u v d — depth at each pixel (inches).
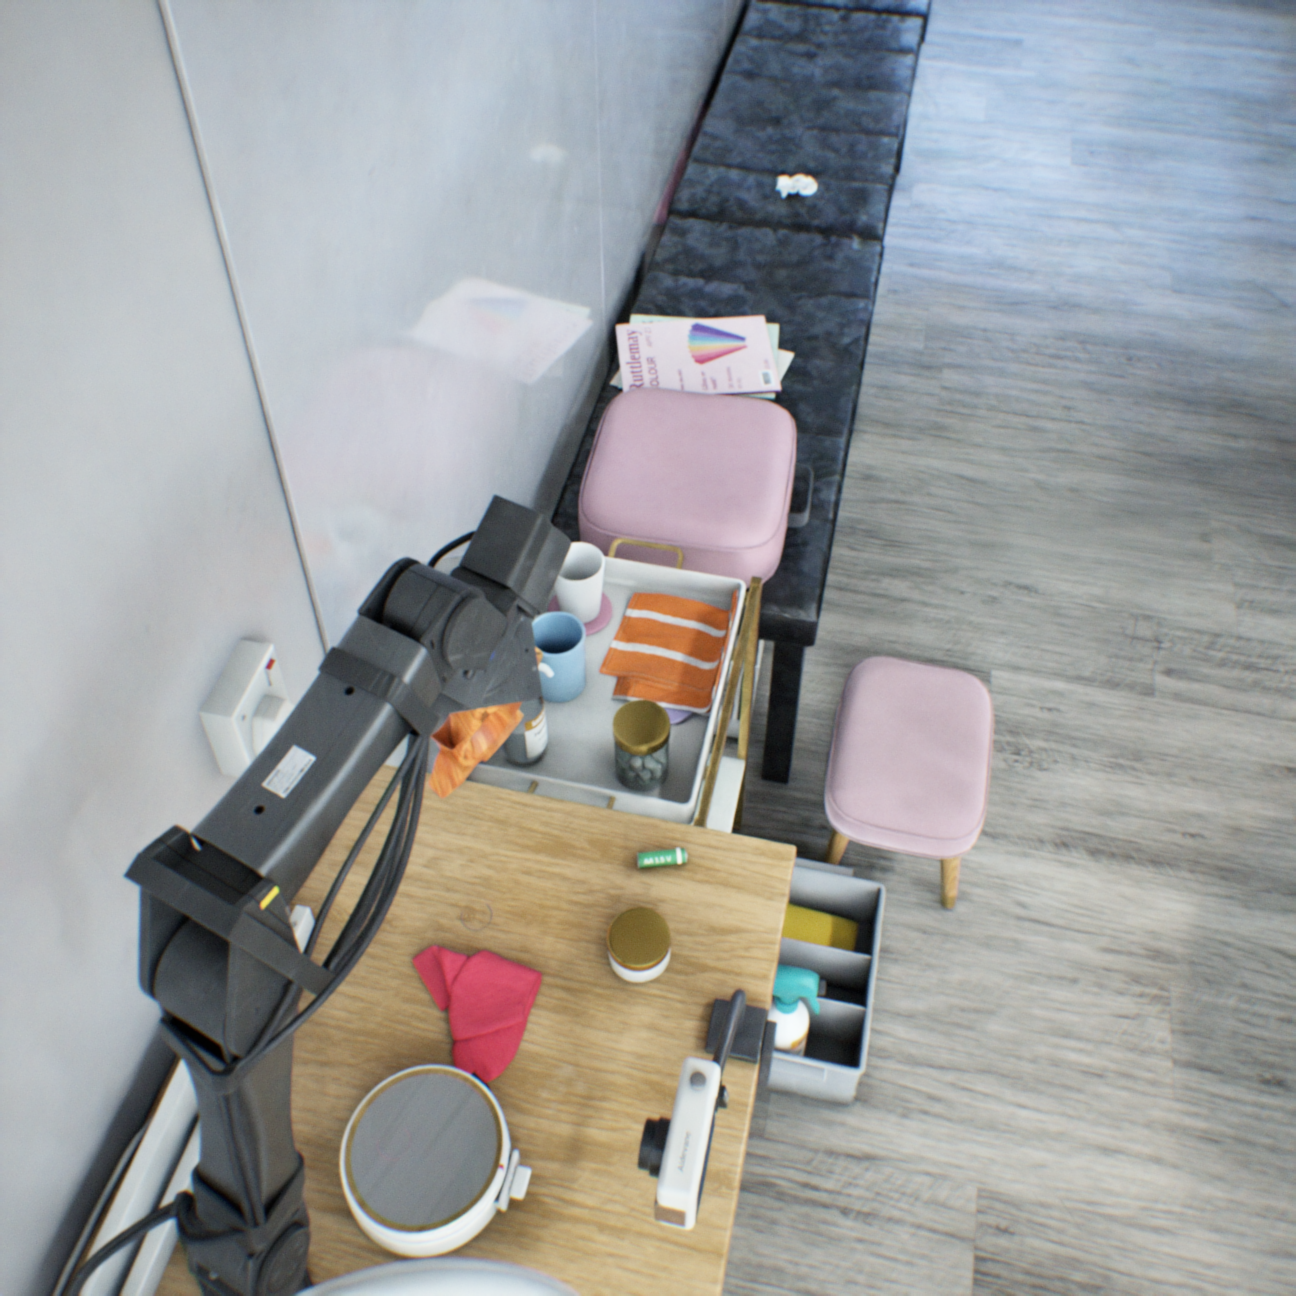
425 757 33.47
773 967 48.52
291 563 50.43
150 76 36.61
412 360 58.86
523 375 76.81
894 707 84.71
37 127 32.32
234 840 30.12
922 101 156.33
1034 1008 79.93
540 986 47.98
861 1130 74.97
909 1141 74.57
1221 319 127.22
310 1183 43.31
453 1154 42.28
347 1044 46.50
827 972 79.68
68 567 36.36
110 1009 42.24
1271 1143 74.54
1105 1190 72.80
